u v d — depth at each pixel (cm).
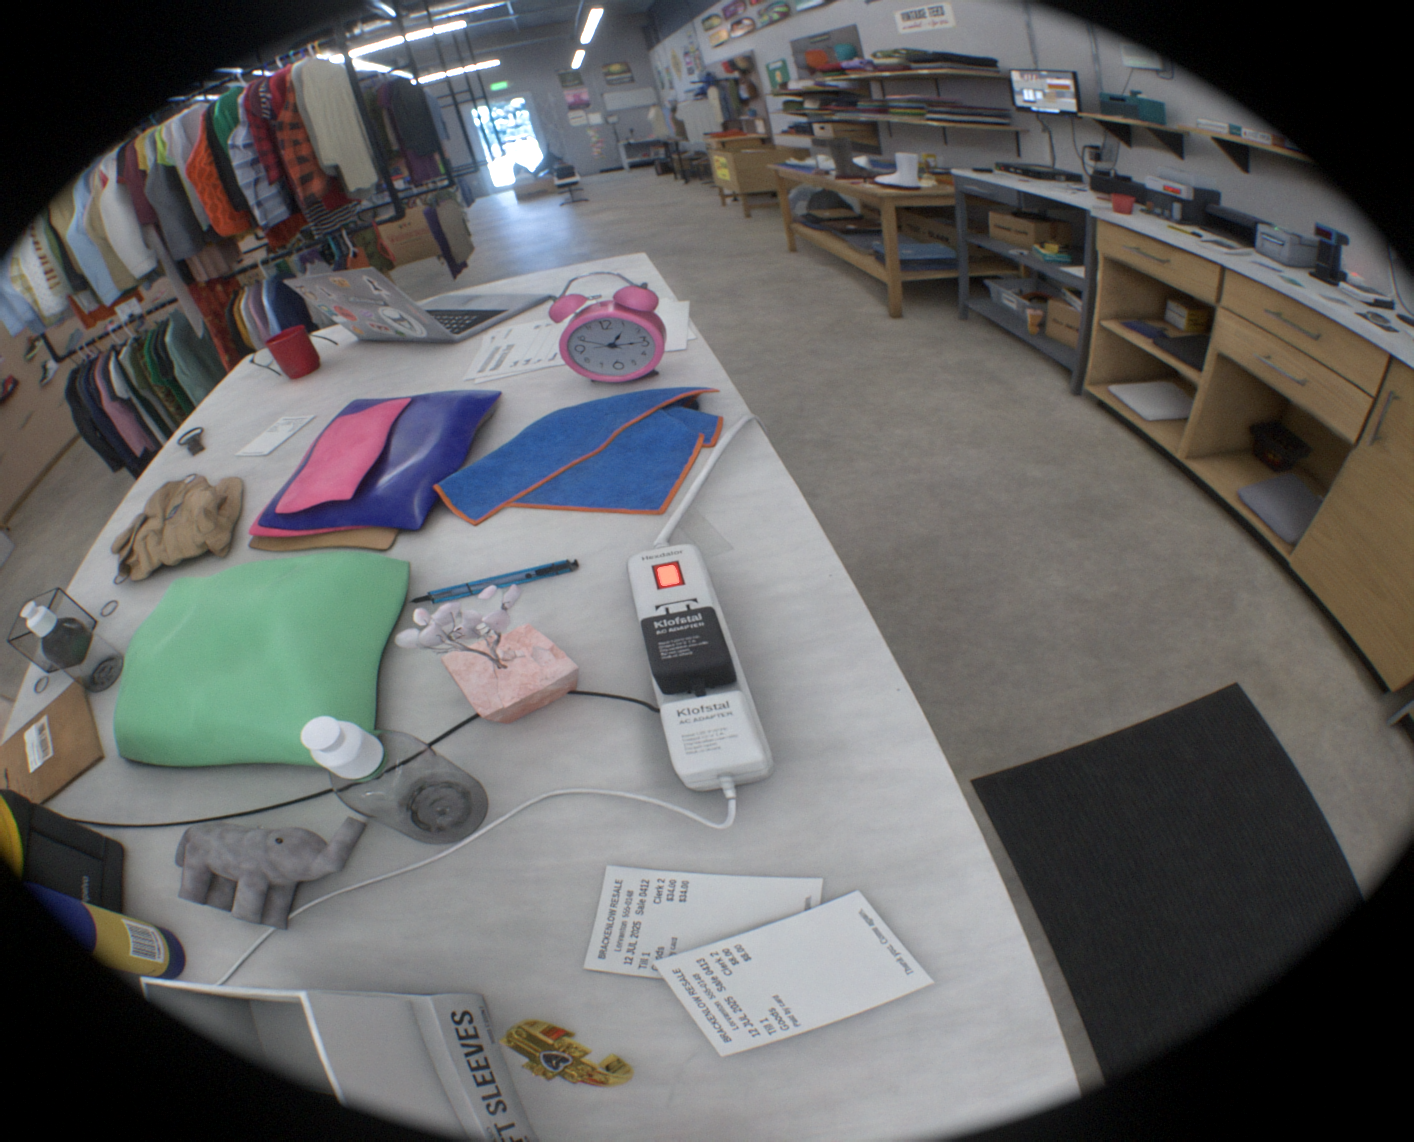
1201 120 106.1
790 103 381.7
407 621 51.3
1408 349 71.8
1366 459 96.0
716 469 61.1
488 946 29.9
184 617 45.7
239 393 104.7
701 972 27.5
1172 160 142.5
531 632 45.1
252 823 37.1
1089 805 107.8
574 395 76.6
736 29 397.5
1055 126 185.1
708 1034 24.2
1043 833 105.5
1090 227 160.4
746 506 56.5
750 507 56.3
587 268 122.8
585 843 35.1
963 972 25.5
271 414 91.6
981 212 280.9
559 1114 20.1
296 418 87.4
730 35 435.8
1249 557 147.6
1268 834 90.0
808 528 53.4
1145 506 169.0
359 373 96.9
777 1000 25.7
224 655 42.3
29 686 50.7
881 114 258.9
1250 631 130.1
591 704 43.1
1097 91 145.2
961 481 187.5
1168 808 102.3
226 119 133.9
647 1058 23.5
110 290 175.8
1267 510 140.9
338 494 59.1
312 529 60.2
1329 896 72.1
